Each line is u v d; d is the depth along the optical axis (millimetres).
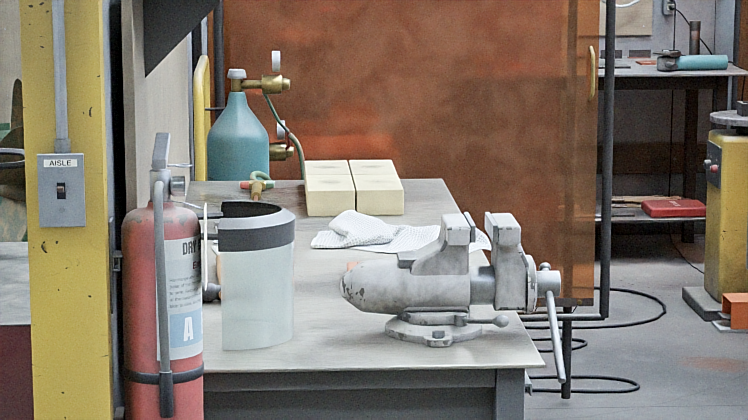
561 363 3167
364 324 3363
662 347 6629
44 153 2833
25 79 2810
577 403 5934
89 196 2849
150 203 2923
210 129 5150
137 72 3058
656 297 7349
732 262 7034
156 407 2933
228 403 3161
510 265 3253
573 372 6300
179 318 2916
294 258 3937
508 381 3127
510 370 3124
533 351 3172
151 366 2922
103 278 2873
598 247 8389
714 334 6813
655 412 5834
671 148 8463
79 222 2807
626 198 8265
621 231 8665
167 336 2889
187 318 2925
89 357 2895
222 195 4704
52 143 2831
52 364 2894
